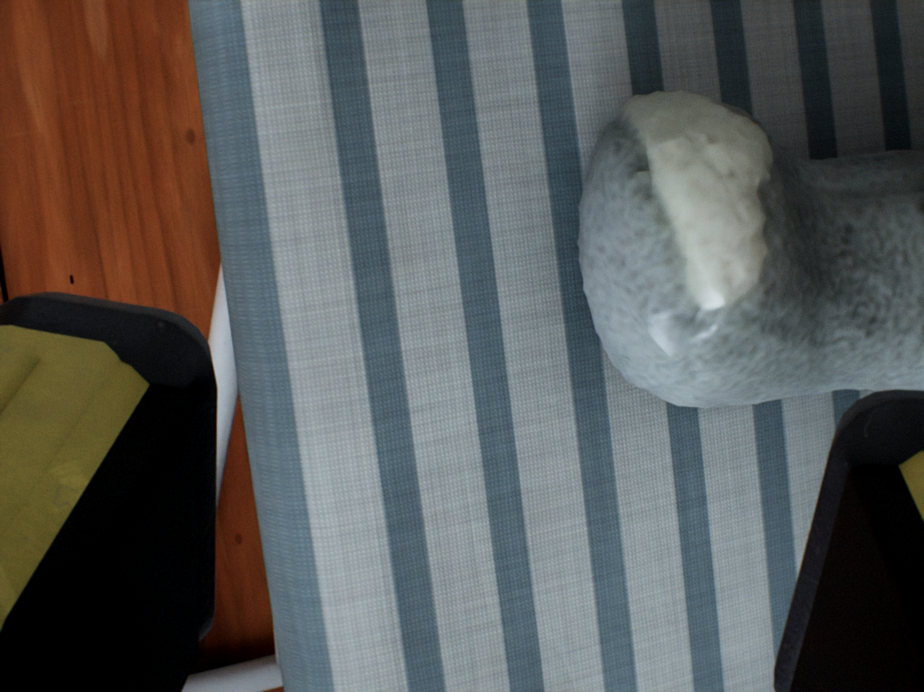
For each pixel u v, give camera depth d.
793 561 0.362
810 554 0.093
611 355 0.314
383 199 0.313
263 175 0.305
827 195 0.314
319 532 0.314
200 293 1.183
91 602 0.073
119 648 0.079
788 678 0.097
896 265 0.315
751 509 0.356
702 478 0.350
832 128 0.359
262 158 0.305
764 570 0.359
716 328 0.293
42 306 0.089
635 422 0.341
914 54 0.368
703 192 0.289
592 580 0.339
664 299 0.292
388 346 0.315
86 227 1.142
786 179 0.302
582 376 0.335
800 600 0.095
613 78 0.333
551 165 0.328
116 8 1.140
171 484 0.084
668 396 0.315
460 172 0.320
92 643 0.074
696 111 0.296
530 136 0.326
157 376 0.087
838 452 0.090
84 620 0.072
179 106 1.166
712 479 0.351
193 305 1.181
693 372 0.303
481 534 0.327
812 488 0.363
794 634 0.096
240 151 0.306
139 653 0.083
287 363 0.310
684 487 0.348
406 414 0.318
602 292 0.303
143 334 0.088
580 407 0.335
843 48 0.359
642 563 0.344
